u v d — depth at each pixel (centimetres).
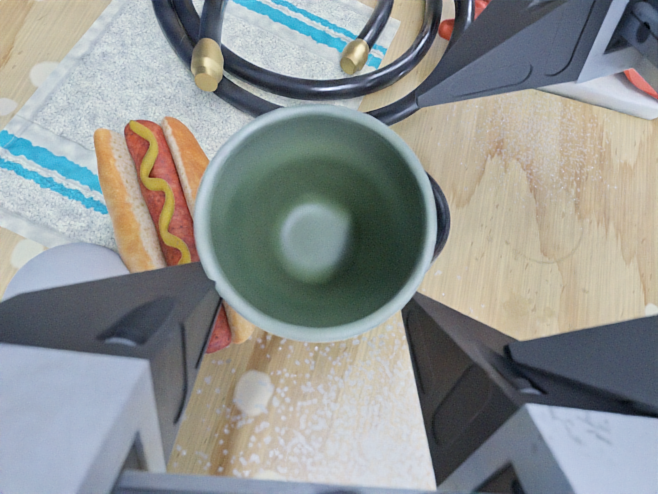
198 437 19.5
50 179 21.5
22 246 20.7
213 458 19.3
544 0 10.3
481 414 6.5
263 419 20.1
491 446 6.1
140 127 17.5
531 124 27.9
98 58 23.9
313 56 26.3
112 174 17.2
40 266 15.1
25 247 20.7
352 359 21.6
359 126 9.2
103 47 24.2
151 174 17.5
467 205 25.3
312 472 19.7
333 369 21.3
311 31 26.8
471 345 7.8
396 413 21.1
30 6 24.7
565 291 24.6
